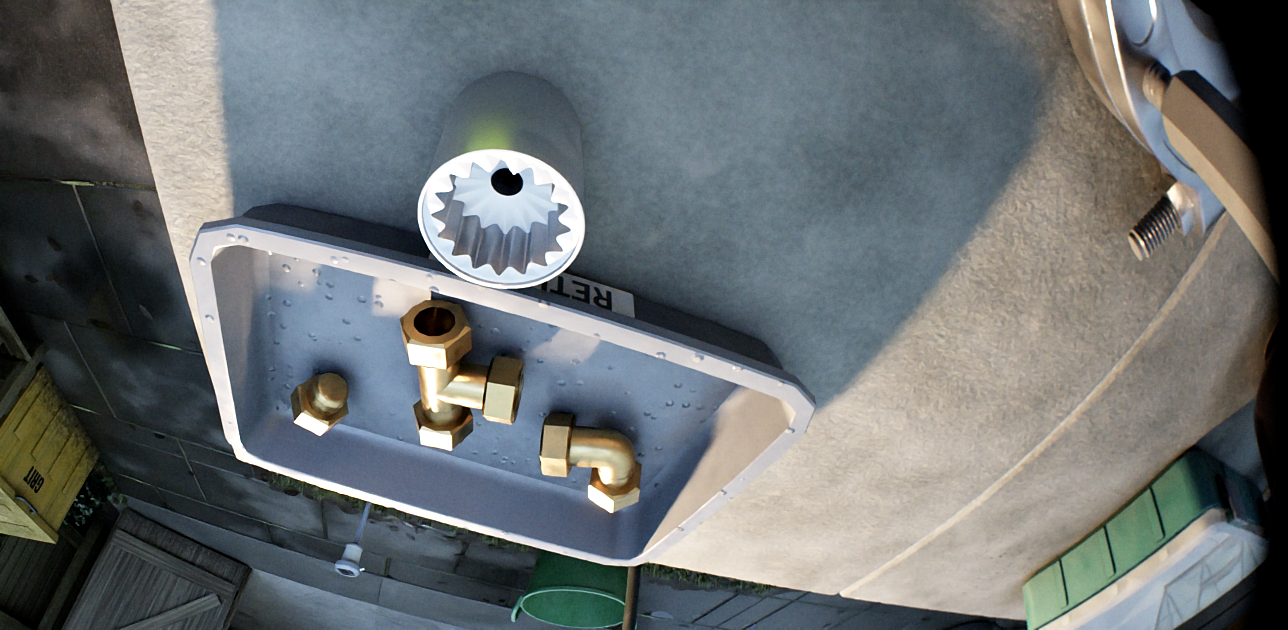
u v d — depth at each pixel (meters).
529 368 0.227
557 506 0.282
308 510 2.450
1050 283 0.088
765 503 0.239
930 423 0.157
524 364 0.226
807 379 0.175
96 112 1.177
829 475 0.206
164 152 0.205
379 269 0.175
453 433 0.236
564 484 0.281
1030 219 0.082
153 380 2.027
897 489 0.191
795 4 0.091
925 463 0.172
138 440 2.493
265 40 0.158
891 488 0.193
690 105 0.127
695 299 0.174
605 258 0.177
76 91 1.143
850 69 0.095
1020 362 0.113
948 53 0.073
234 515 2.804
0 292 1.929
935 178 0.099
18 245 1.667
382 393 0.273
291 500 2.426
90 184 1.361
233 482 2.484
